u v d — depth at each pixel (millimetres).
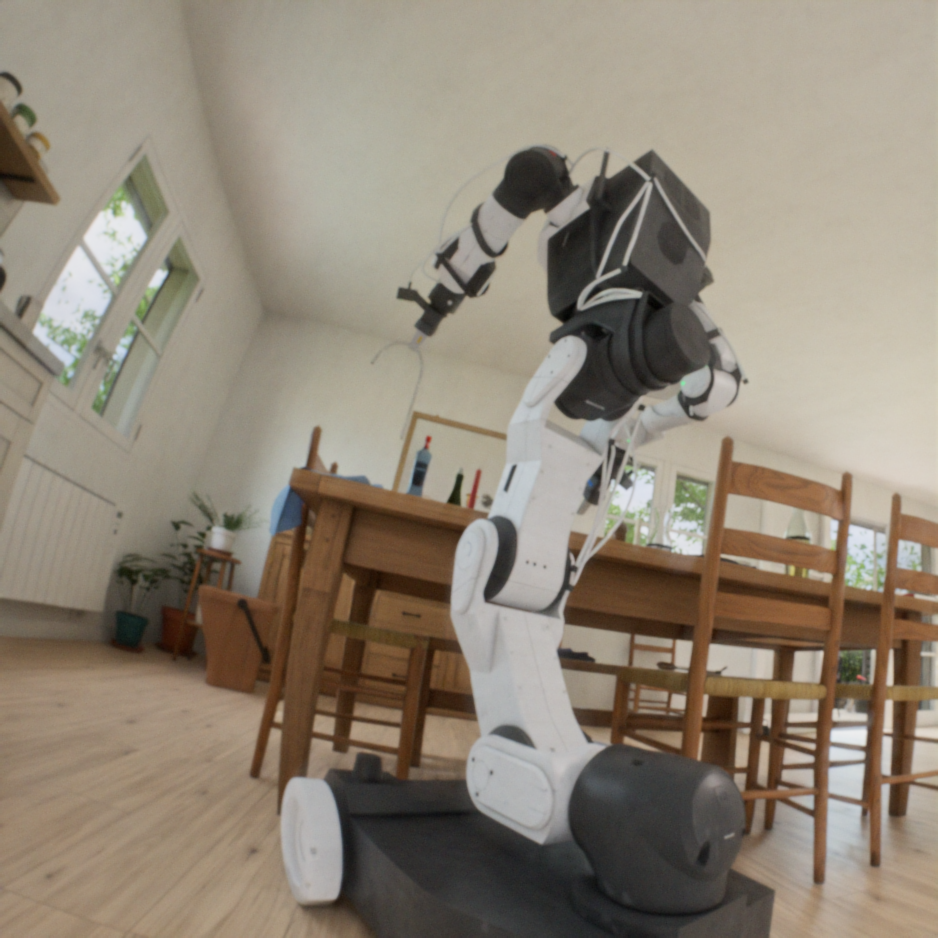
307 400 3195
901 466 4885
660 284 889
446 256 963
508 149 2016
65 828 386
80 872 327
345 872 573
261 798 871
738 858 1120
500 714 720
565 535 895
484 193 2267
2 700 602
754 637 1665
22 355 665
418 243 2600
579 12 1403
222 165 1872
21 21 453
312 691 925
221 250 2260
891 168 1928
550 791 556
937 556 5637
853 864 1078
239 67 1374
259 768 987
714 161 2038
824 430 4376
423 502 1084
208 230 2041
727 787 548
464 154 2032
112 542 1703
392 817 650
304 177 2061
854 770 2426
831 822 1465
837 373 3536
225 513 2577
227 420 2894
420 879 476
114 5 713
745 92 1695
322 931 491
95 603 1577
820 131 1820
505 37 1488
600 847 513
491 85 1693
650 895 468
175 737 1004
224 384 2831
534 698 731
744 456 4733
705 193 2218
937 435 4193
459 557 823
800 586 1472
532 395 856
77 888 298
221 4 1068
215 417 2811
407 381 3562
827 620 1153
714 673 2172
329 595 986
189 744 1003
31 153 622
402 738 1143
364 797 638
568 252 909
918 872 996
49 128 733
